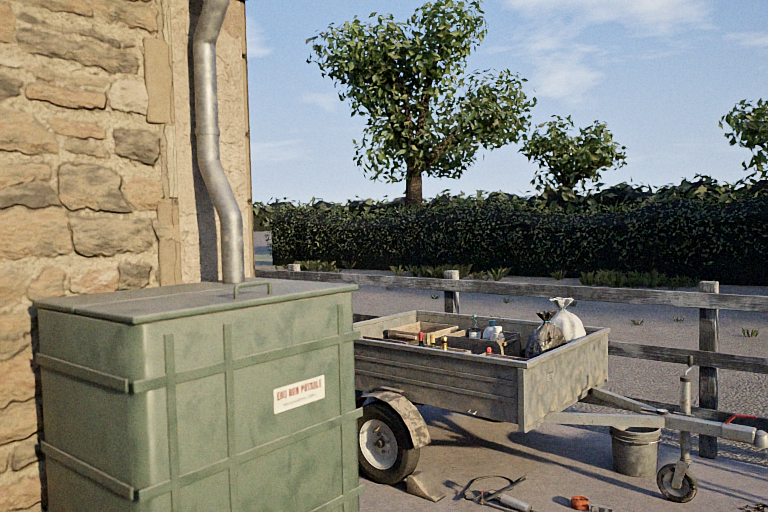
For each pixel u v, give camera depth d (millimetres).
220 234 2139
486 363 3227
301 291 1843
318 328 1880
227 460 1626
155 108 2124
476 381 3273
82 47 1938
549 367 3291
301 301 1824
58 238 1891
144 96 2096
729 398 5049
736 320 8632
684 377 3175
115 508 1526
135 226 2084
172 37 2166
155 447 1471
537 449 4027
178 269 2203
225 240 2122
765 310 3548
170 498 1503
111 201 2007
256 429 1703
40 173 1851
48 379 1743
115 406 1495
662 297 3905
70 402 1658
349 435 1997
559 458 3869
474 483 3535
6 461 1795
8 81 1784
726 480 3496
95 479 1570
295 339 1809
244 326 1665
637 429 3781
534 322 4248
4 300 1787
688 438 3186
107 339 1501
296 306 1809
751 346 6959
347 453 1991
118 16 2029
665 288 12461
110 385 1488
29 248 1830
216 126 2198
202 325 1564
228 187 2166
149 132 2123
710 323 3760
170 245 2177
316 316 1873
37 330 1856
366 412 3572
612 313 9495
